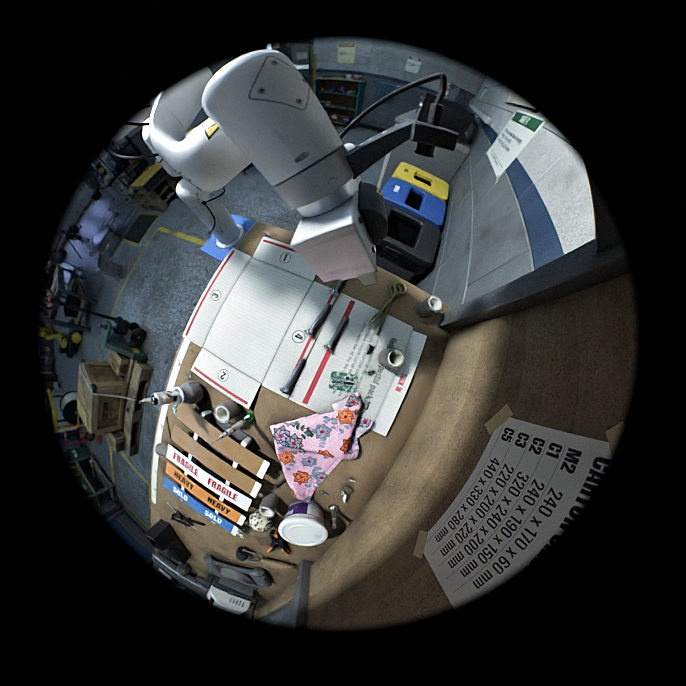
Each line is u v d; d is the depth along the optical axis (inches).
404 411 13.04
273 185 4.29
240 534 9.52
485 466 4.85
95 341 40.34
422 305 13.33
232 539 9.20
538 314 5.34
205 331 12.82
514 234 9.59
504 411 5.53
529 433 3.76
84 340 38.79
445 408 9.90
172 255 50.55
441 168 34.14
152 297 47.24
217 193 56.90
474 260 15.89
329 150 3.29
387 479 10.85
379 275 14.76
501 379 6.58
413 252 26.81
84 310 17.82
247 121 1.97
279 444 11.06
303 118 2.29
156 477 9.62
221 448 10.30
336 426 11.51
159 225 52.90
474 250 16.38
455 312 12.11
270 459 11.71
